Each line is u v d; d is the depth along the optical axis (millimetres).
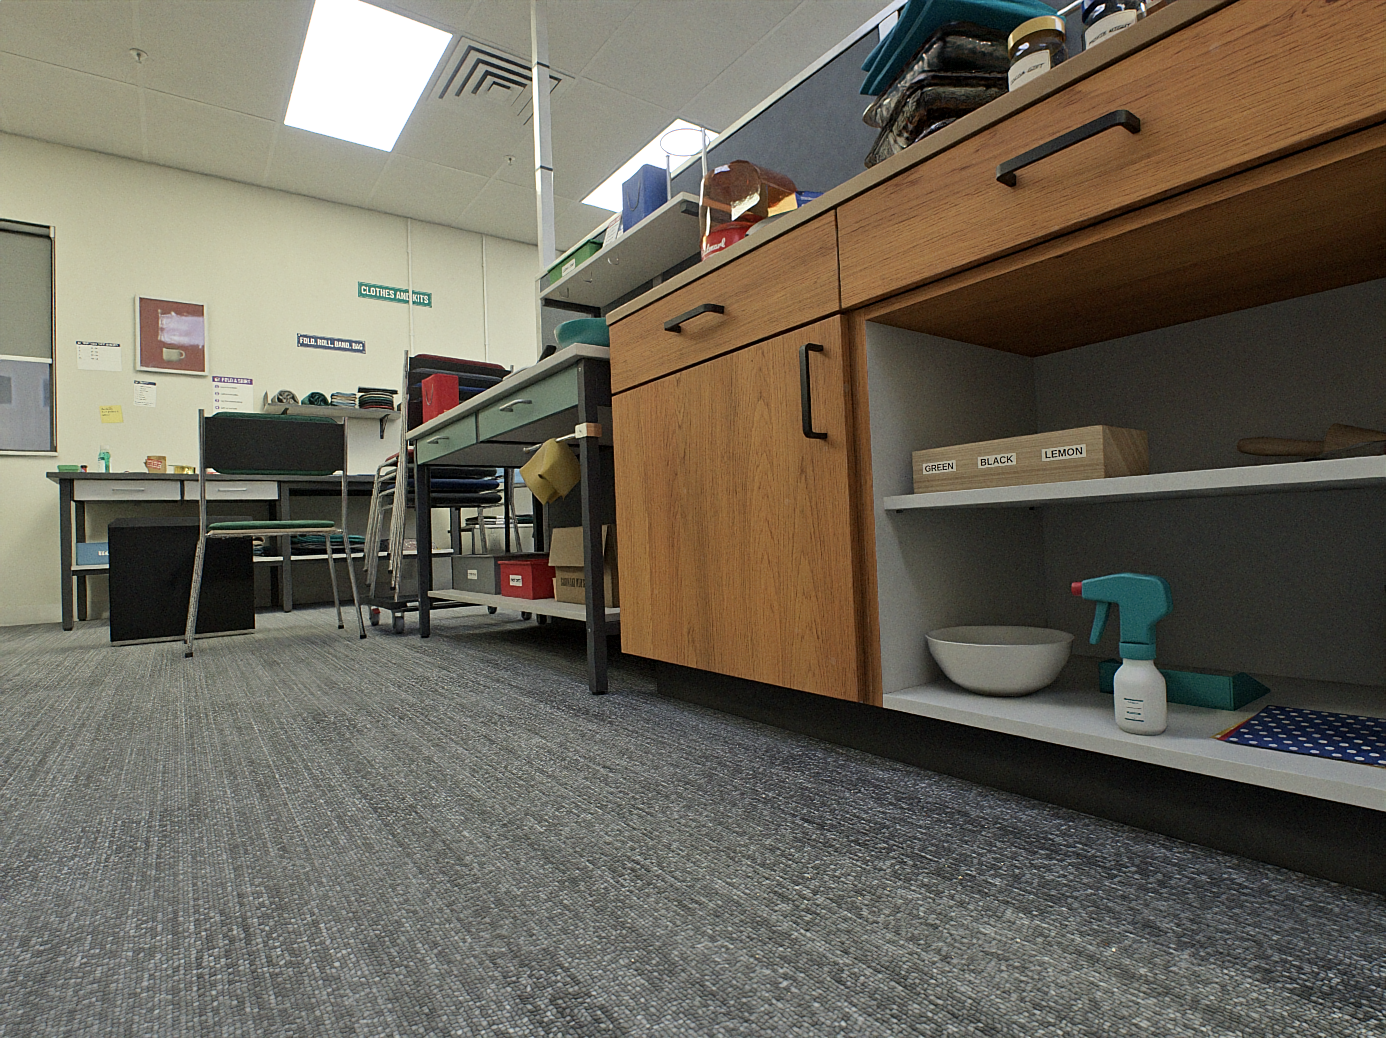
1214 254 784
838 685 1016
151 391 4157
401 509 2809
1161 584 730
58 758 1194
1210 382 1038
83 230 3999
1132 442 818
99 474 3408
